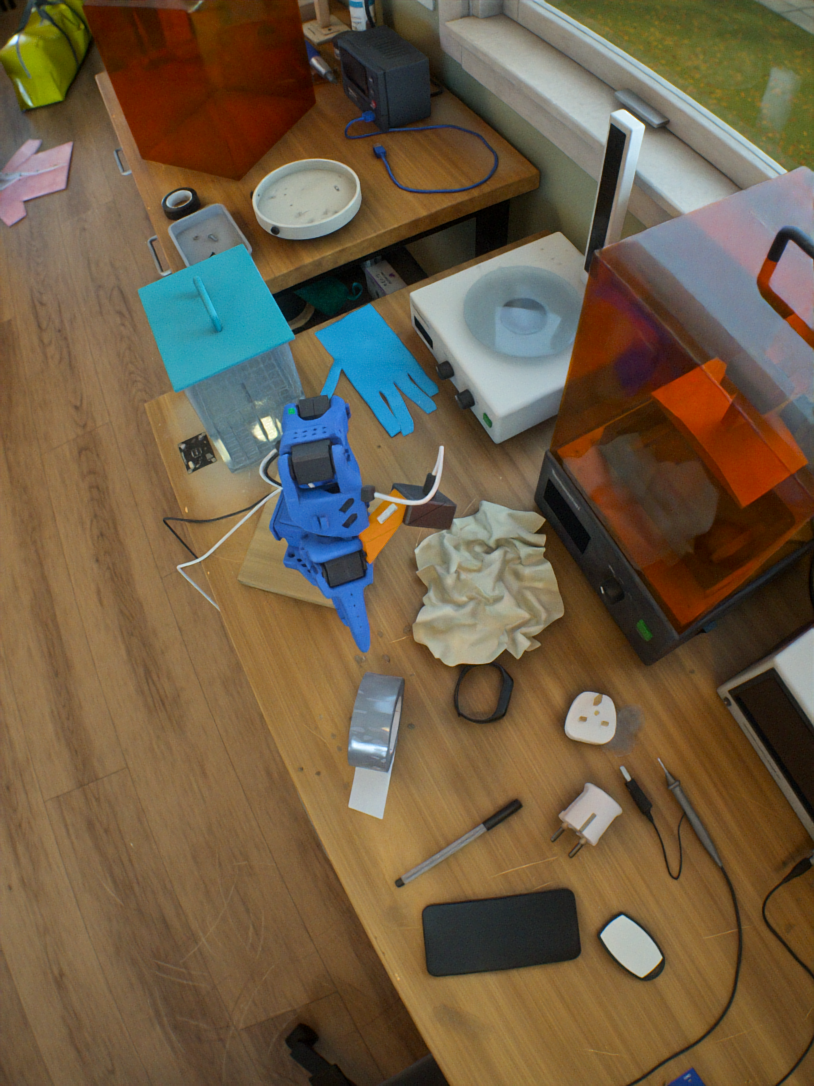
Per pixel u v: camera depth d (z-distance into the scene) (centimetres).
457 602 72.4
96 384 189.9
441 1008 51.4
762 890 53.7
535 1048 48.4
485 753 64.5
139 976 109.5
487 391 78.3
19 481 174.5
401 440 84.6
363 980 108.3
